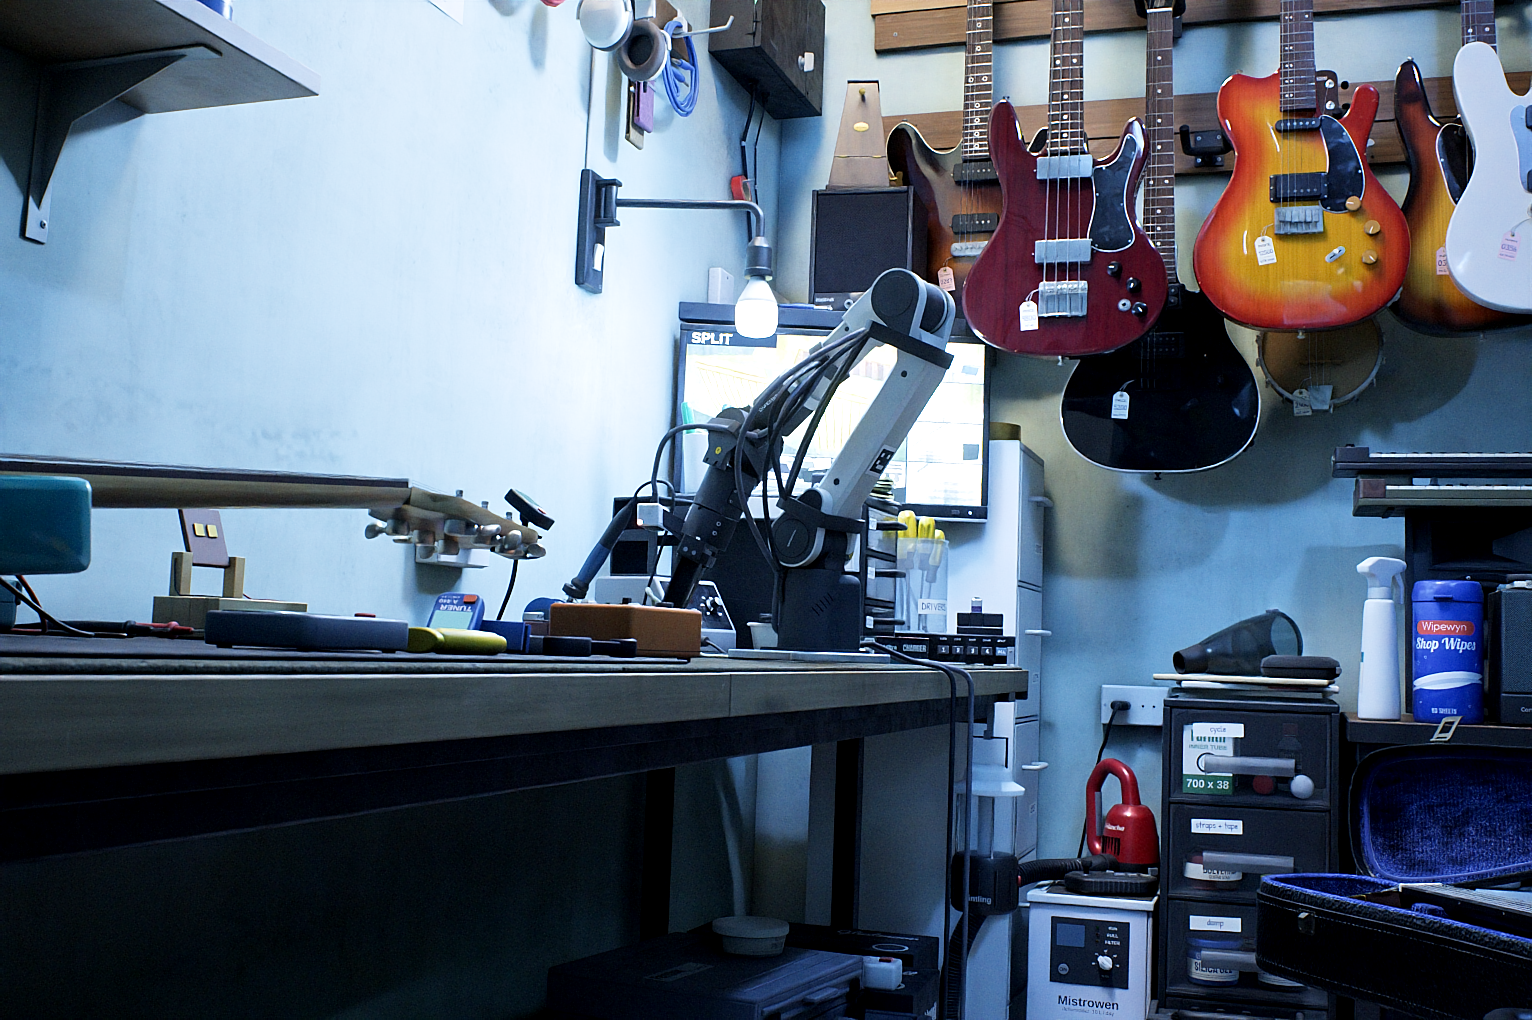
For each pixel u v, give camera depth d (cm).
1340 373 261.5
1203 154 278.0
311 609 164.4
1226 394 260.1
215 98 135.3
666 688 100.0
